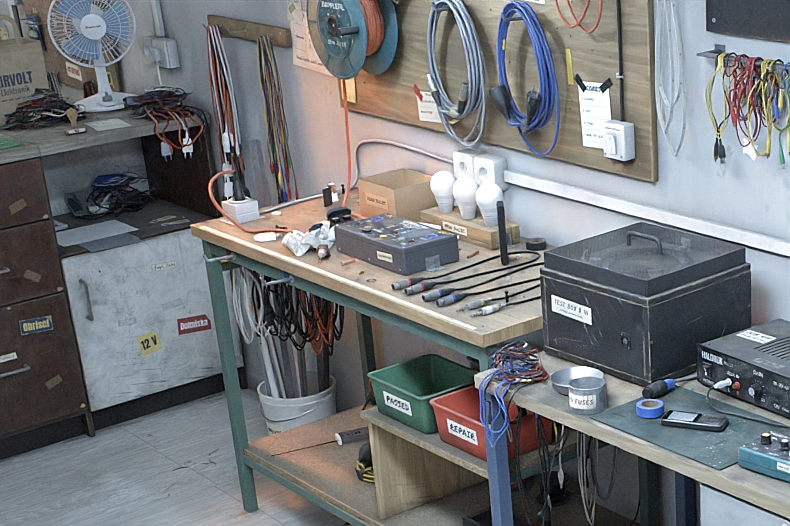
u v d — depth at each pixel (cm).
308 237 387.2
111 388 504.1
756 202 330.5
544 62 357.8
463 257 380.6
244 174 495.6
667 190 350.1
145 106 499.6
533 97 359.8
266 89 459.1
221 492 464.5
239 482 470.5
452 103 389.7
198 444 497.9
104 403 503.9
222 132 485.9
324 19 405.0
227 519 447.8
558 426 372.7
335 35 402.0
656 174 350.0
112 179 524.1
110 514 453.8
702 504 280.6
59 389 492.2
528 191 388.2
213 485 469.2
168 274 505.9
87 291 485.2
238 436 441.0
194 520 448.1
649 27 336.1
